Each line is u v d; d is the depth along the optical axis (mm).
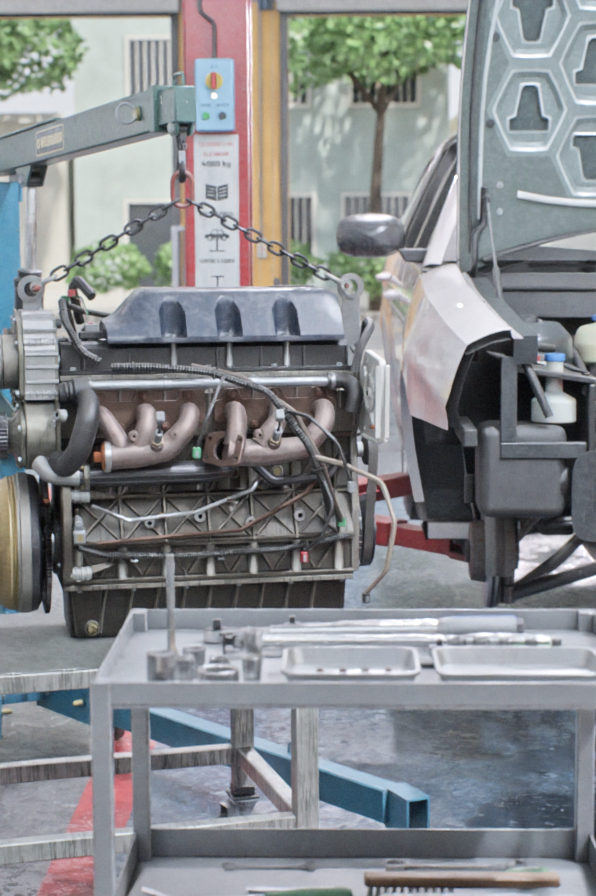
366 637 2528
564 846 2702
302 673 2257
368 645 2496
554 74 5123
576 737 2674
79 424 3443
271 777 3807
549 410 4300
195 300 3630
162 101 3686
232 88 5945
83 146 4158
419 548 5647
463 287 4695
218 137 6024
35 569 3561
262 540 3670
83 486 3528
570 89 5145
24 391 3597
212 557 3650
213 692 2233
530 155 5185
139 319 3586
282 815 3556
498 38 5063
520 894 2475
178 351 3604
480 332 4228
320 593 3732
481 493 4347
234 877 2630
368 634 2572
